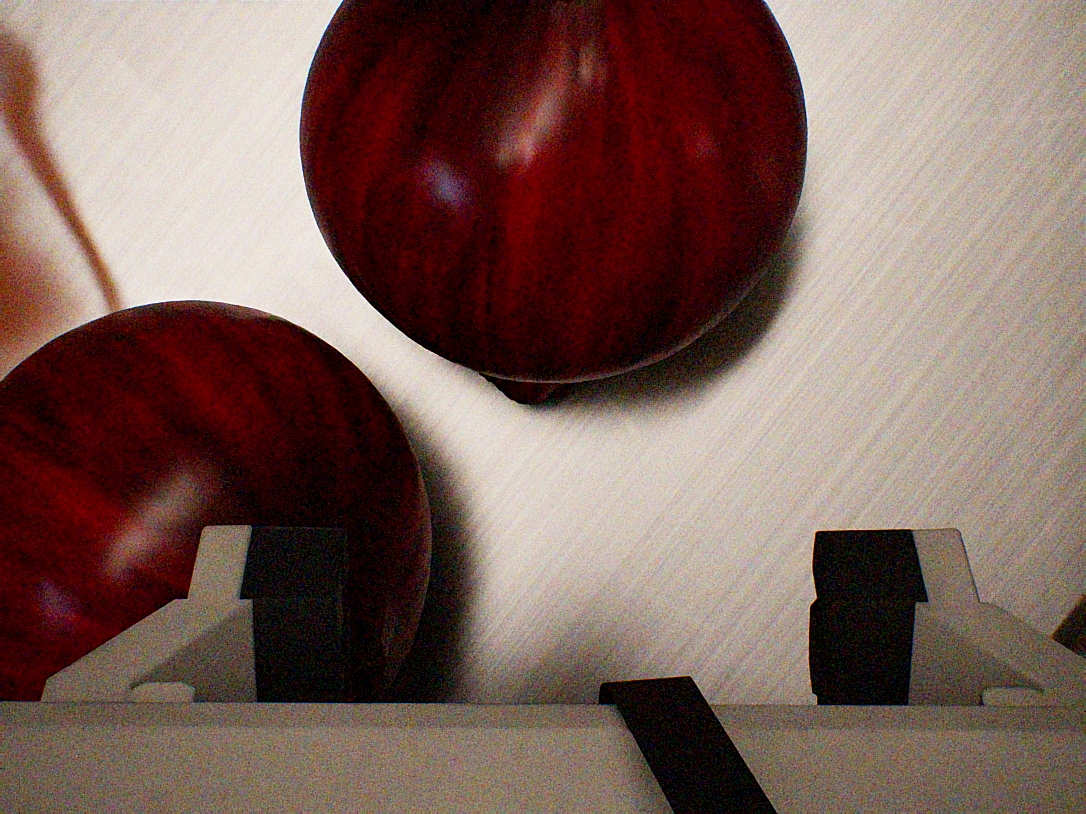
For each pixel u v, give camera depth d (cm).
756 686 46.3
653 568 46.3
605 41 39.4
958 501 46.3
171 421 39.5
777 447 46.4
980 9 46.6
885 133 46.5
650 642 46.3
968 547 46.3
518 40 39.4
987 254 46.4
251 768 23.1
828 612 27.6
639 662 46.3
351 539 40.2
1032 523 46.3
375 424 41.5
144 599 39.0
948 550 28.2
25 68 46.6
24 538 39.4
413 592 41.6
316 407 40.6
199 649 26.6
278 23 46.6
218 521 39.2
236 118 46.6
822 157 46.5
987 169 46.5
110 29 46.7
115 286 46.5
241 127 46.6
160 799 22.7
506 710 24.0
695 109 39.7
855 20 46.6
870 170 46.5
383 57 40.2
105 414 39.6
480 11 39.7
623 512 46.4
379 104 40.1
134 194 46.6
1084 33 46.5
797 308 46.4
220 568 27.8
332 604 27.3
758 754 23.3
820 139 46.5
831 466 46.4
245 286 46.5
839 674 27.8
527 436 46.4
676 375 46.4
